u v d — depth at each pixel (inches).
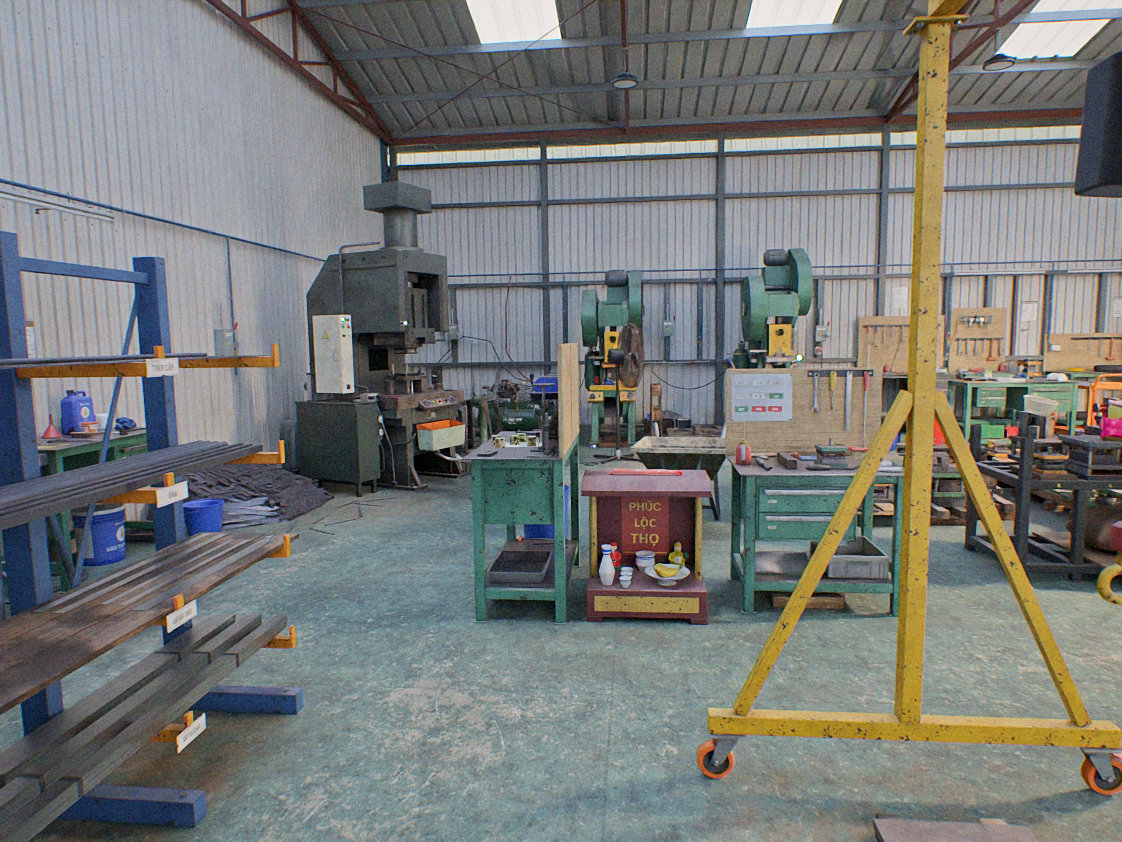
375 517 234.06
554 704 112.28
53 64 192.07
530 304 456.16
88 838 82.96
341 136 382.46
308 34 343.85
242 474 242.10
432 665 126.47
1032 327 427.37
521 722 107.13
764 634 137.38
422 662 127.71
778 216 434.99
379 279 274.24
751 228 437.33
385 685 119.33
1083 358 421.89
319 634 140.65
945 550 188.60
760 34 344.16
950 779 91.58
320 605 156.21
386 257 271.55
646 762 96.49
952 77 385.33
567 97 408.28
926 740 88.85
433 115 429.17
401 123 439.00
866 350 433.77
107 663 128.98
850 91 400.15
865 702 111.26
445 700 114.05
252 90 293.21
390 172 451.69
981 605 150.05
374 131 418.98
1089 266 420.27
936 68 80.13
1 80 176.10
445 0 326.15
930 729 88.64
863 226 430.52
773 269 400.48
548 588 145.11
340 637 139.07
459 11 333.10
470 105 418.79
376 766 96.51
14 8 179.97
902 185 426.40
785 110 421.34
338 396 290.48
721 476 293.73
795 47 359.62
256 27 296.46
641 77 387.51
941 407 84.58
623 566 158.36
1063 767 93.60
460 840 81.91
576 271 450.88
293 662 128.43
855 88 397.03
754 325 372.73
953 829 76.80
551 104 416.02
